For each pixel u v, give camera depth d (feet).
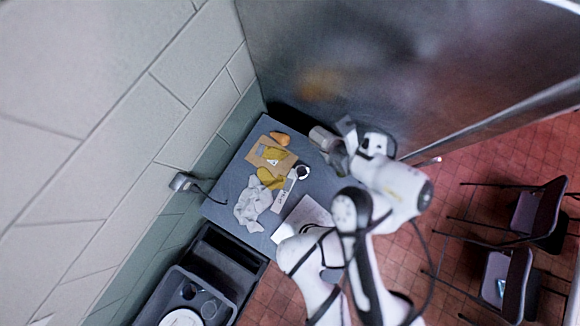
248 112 3.468
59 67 1.106
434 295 5.842
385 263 6.052
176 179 2.494
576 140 6.992
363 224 1.229
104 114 1.430
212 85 2.298
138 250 2.604
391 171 1.391
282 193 3.270
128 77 1.450
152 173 2.142
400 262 6.058
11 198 1.201
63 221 1.548
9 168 1.128
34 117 1.116
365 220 1.229
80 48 1.144
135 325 2.995
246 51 2.553
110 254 2.183
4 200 1.177
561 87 1.152
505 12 0.970
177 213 3.021
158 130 1.929
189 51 1.799
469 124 1.678
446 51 1.266
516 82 1.214
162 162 2.194
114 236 2.103
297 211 3.166
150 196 2.294
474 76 1.312
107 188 1.747
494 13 0.994
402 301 1.258
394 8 1.205
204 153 2.863
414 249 6.145
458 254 6.108
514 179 6.664
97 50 1.217
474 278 5.948
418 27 1.228
